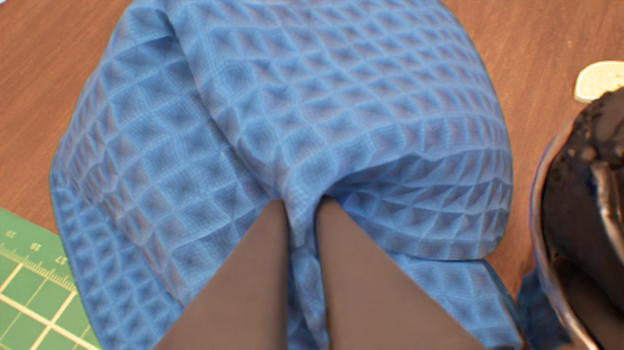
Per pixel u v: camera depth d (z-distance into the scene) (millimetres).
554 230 122
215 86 108
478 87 141
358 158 101
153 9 112
